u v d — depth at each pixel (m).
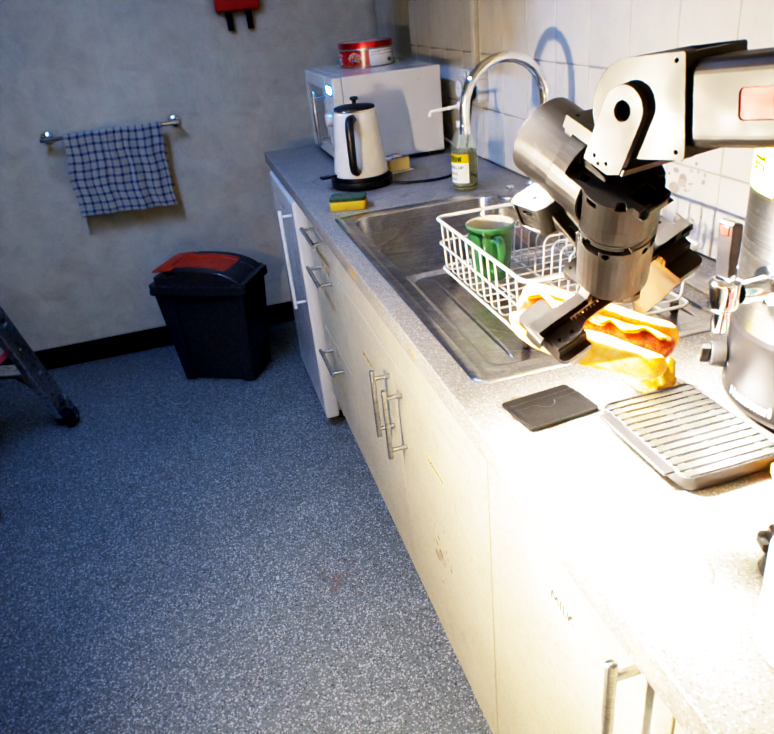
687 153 0.422
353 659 1.710
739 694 0.541
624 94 0.433
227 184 3.195
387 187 2.038
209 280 2.814
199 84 2.989
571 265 0.589
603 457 0.819
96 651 1.805
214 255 2.954
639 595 0.635
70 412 2.792
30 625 1.904
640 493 0.757
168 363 3.252
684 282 1.237
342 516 2.183
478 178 2.033
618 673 0.674
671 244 0.599
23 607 1.966
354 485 2.315
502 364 1.034
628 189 0.486
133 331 3.356
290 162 2.482
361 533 2.106
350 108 1.959
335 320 2.138
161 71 2.927
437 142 2.358
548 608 0.907
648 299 0.641
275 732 1.558
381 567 1.974
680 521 0.714
